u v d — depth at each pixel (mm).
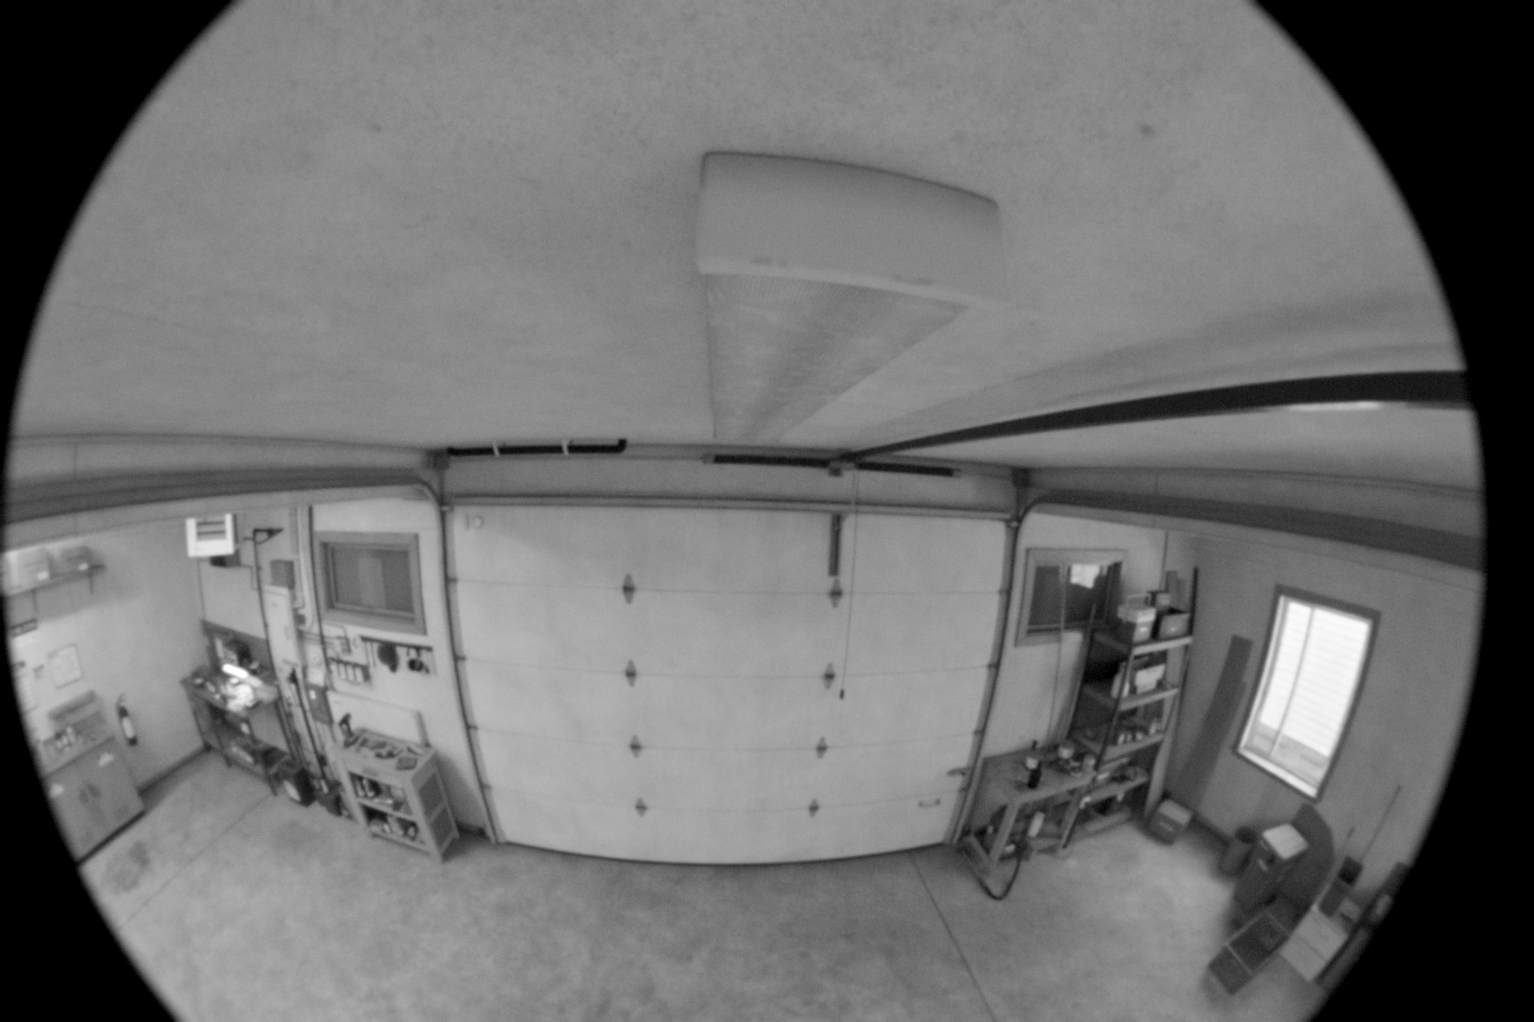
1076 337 462
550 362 773
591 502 2606
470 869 2513
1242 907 1131
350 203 193
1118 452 1395
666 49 133
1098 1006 1119
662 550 2706
